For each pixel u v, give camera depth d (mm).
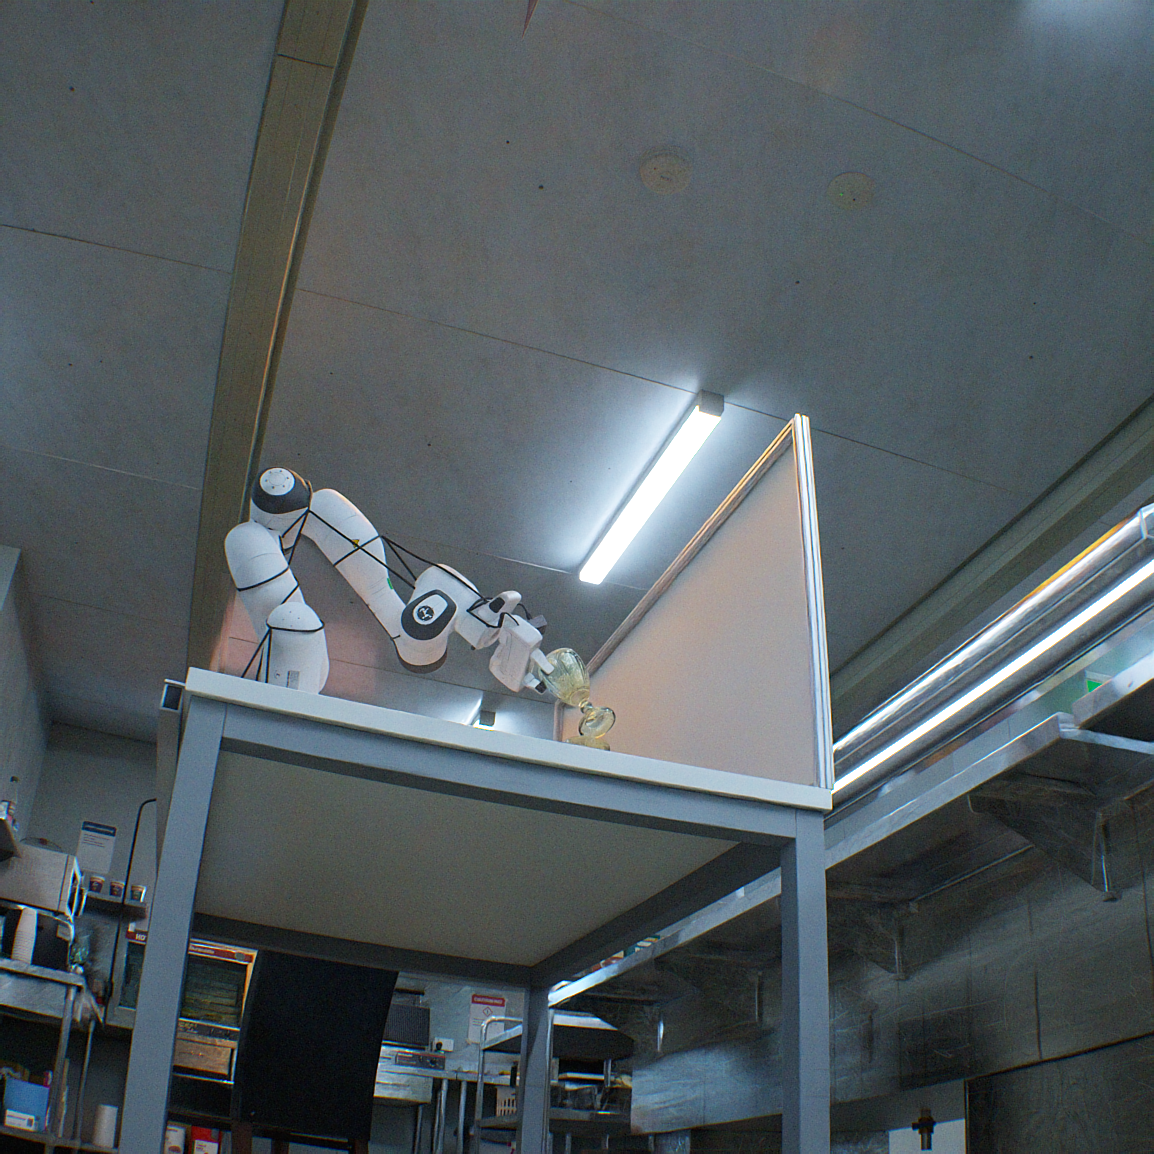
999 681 2628
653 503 4137
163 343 3554
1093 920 1649
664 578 2501
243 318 3265
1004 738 5147
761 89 2672
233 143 2849
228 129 2806
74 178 2927
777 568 2015
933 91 2626
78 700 6115
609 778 1554
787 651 1908
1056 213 2931
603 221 3090
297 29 2398
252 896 2257
